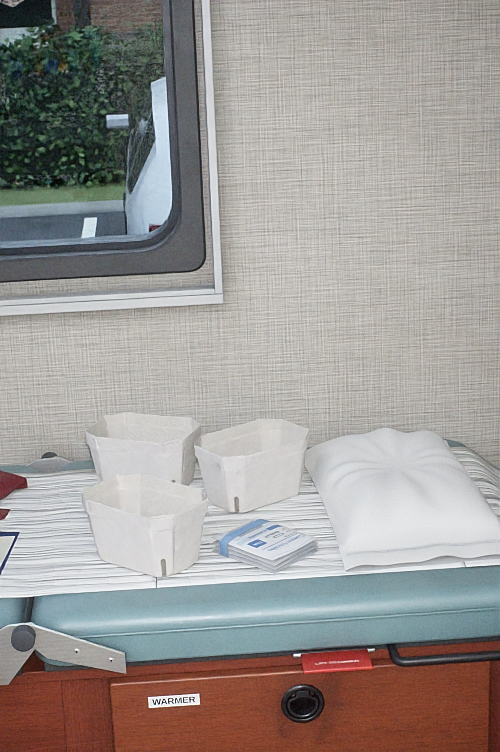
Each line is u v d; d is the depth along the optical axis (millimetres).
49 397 2776
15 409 2778
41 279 2699
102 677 2217
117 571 2280
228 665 2226
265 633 2176
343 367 2800
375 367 2805
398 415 2838
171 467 2516
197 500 2300
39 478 2657
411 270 2753
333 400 2819
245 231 2708
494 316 2792
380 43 2623
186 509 2222
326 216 2710
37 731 2243
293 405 2816
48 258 2689
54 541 2394
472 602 2187
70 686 2224
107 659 2156
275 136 2659
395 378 2815
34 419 2787
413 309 2776
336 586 2212
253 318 2759
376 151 2681
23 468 2712
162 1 2603
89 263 2695
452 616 2190
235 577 2246
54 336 2741
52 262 2690
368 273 2749
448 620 2192
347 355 2794
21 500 2560
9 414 2780
